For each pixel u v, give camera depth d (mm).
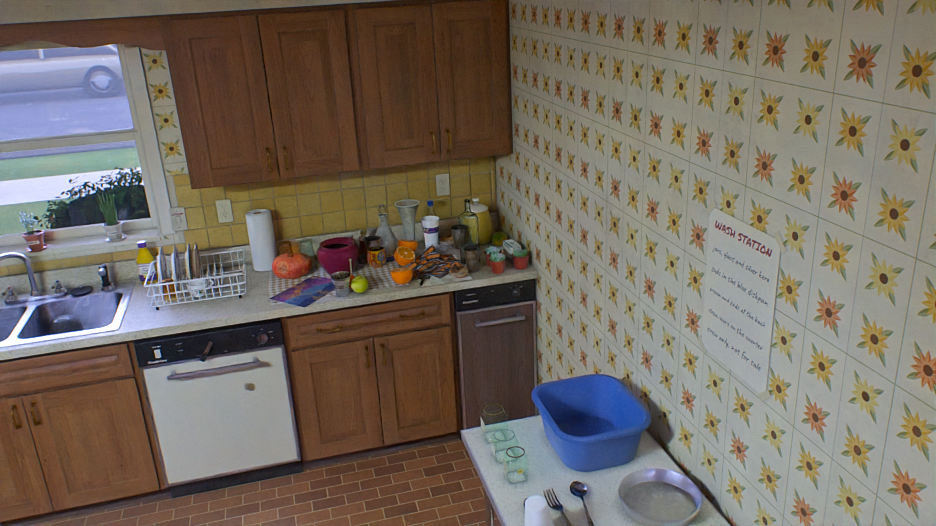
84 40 3082
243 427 3496
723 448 2190
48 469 3337
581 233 3002
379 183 3900
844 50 1532
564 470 2437
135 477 3461
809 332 1753
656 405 2569
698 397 2287
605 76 2601
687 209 2198
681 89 2141
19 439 3260
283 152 3408
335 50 3320
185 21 3135
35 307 3482
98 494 3435
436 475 3666
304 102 3360
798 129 1695
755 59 1807
